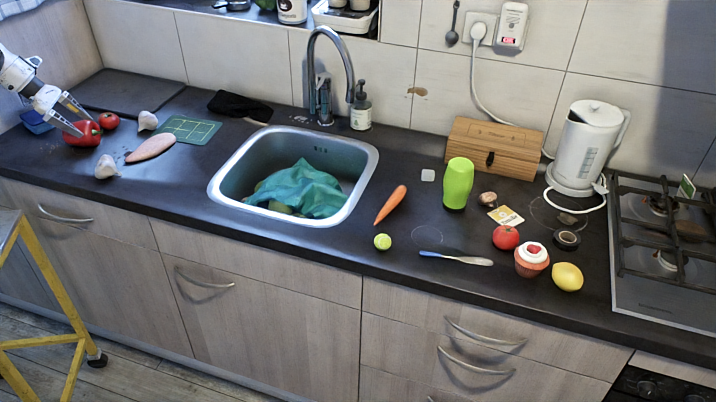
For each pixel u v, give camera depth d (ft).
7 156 4.816
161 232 4.522
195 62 5.677
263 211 4.275
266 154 5.306
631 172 4.779
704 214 4.300
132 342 6.607
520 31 4.186
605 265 3.877
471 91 4.806
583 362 3.749
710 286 3.701
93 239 4.983
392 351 4.471
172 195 4.422
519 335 3.799
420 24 4.577
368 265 3.848
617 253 3.939
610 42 4.146
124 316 5.802
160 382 6.343
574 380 3.906
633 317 3.514
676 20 3.897
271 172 5.461
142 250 4.810
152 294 5.270
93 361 6.366
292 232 4.097
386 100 5.168
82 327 5.968
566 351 3.737
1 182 4.898
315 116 5.444
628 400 3.812
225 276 4.616
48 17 5.319
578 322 3.491
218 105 5.339
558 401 4.130
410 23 4.597
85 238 5.022
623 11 3.978
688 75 4.105
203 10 5.327
